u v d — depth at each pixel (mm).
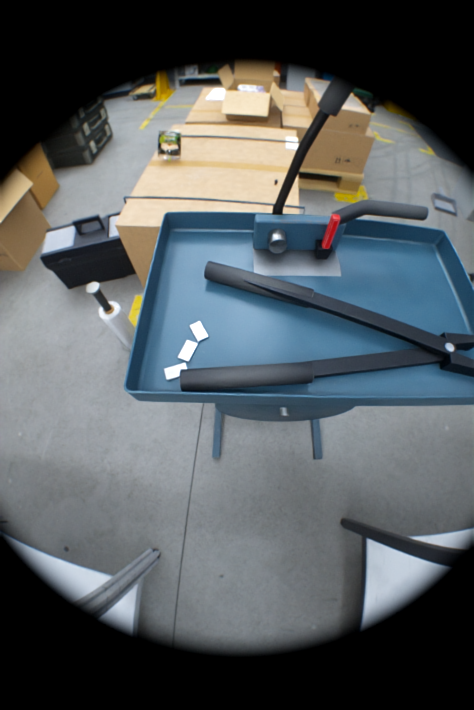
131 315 1270
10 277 1384
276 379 305
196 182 865
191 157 942
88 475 960
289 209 806
